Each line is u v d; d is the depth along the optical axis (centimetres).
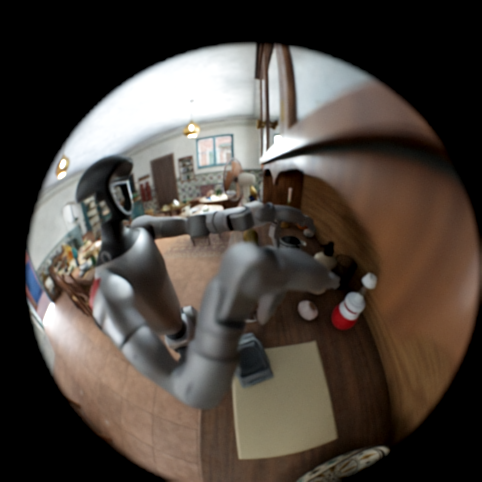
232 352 14.6
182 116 166.3
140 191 362.7
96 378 47.2
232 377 13.7
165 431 40.0
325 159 10.3
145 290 21.5
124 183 17.1
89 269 75.0
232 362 13.9
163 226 33.6
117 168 10.8
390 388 14.5
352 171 7.1
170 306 31.0
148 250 25.3
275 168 37.6
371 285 22.5
